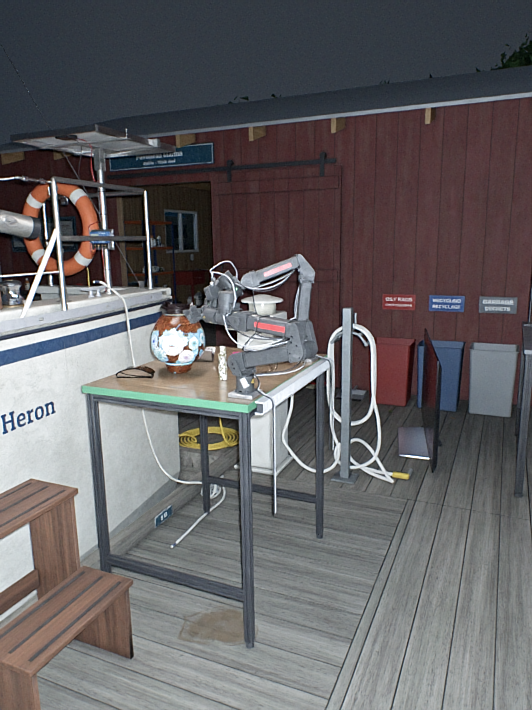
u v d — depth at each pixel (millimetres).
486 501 3025
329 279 5161
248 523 1851
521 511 2909
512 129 4383
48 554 1981
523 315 4612
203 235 11290
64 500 1837
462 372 4903
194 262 11040
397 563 2457
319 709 1697
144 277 9553
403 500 3051
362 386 5307
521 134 4365
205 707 1711
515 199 4470
